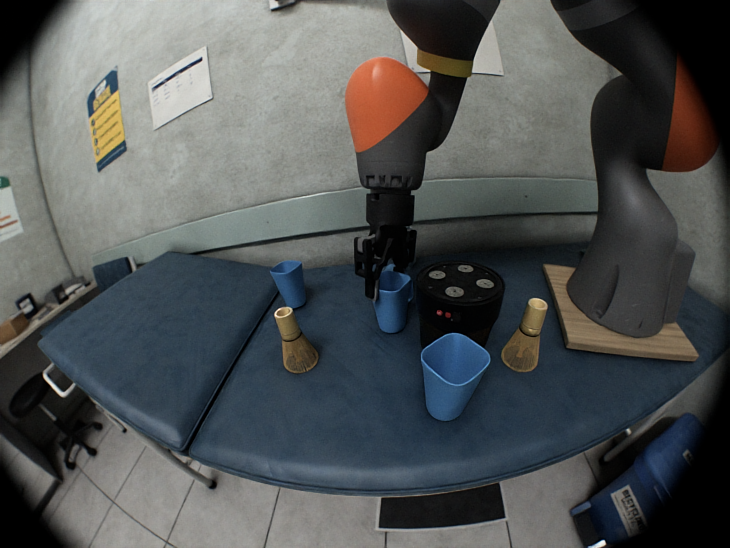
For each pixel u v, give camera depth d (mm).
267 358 390
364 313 478
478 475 167
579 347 249
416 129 265
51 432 552
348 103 286
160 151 636
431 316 289
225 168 657
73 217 806
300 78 523
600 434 138
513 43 385
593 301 274
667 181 258
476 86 477
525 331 255
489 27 375
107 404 234
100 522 291
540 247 596
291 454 224
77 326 335
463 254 644
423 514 402
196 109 569
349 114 293
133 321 413
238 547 397
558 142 495
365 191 643
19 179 530
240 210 703
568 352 259
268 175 659
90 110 536
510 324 354
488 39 396
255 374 356
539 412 200
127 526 336
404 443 221
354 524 492
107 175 684
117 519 343
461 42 173
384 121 259
